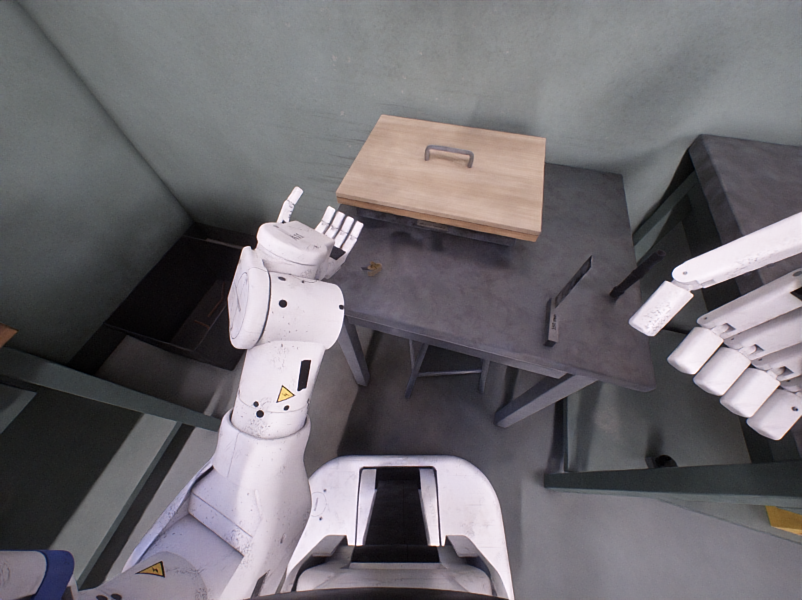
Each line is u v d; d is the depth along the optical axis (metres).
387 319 0.578
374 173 0.674
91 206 1.166
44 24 0.918
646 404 1.052
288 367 0.299
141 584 0.244
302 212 1.304
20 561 0.149
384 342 1.380
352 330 0.851
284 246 0.329
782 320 0.176
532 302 0.592
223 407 1.237
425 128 0.768
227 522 0.302
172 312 1.371
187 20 0.792
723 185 0.583
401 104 0.813
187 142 1.155
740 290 0.497
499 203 0.618
